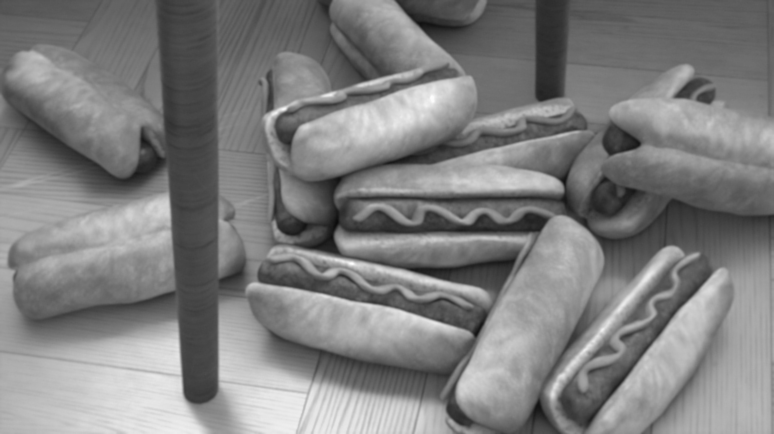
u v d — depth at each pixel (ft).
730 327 2.567
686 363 2.364
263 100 2.895
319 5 3.417
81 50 3.324
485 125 2.837
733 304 2.610
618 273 2.684
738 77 3.123
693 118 2.562
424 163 2.750
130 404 2.499
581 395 2.278
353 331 2.456
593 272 2.454
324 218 2.674
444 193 2.593
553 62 2.960
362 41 3.024
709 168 2.569
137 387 2.528
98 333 2.633
